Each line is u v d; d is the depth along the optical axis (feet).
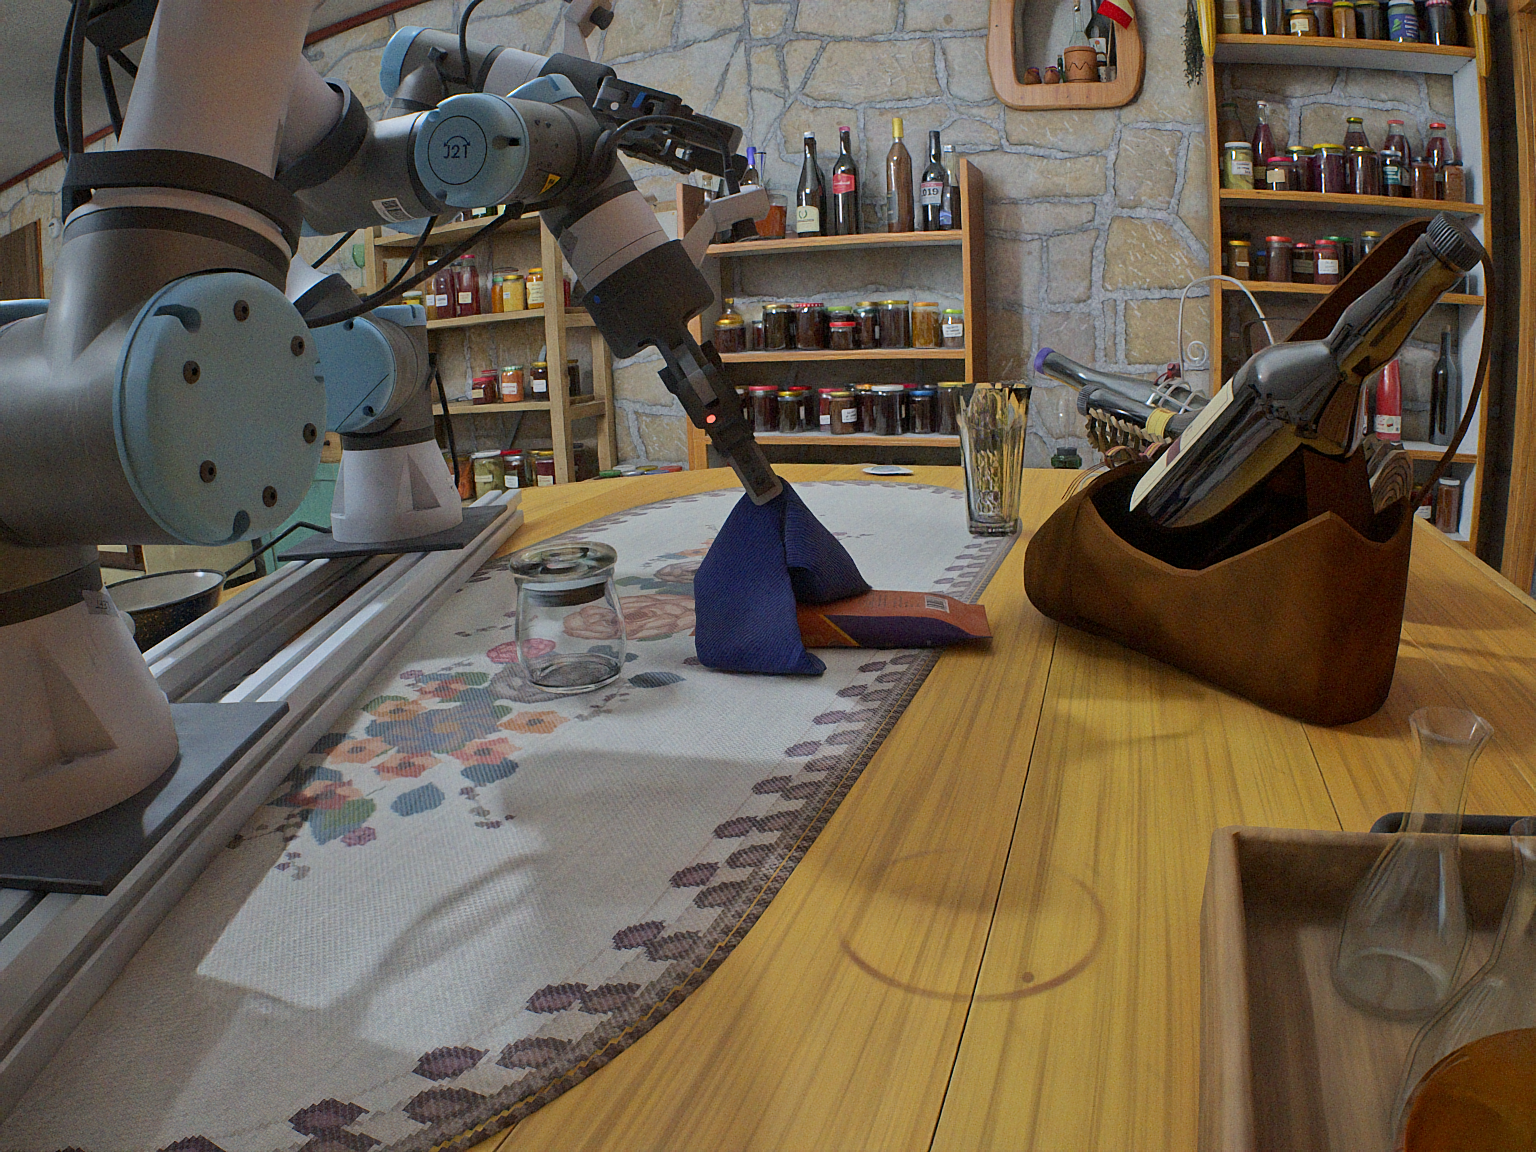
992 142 8.330
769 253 9.227
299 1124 0.774
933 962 1.060
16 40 7.853
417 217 1.726
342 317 1.532
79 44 0.844
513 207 1.724
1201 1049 0.845
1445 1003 0.830
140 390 0.796
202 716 1.404
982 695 1.844
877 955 1.079
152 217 0.847
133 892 1.053
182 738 1.316
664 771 1.562
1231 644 1.693
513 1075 0.873
